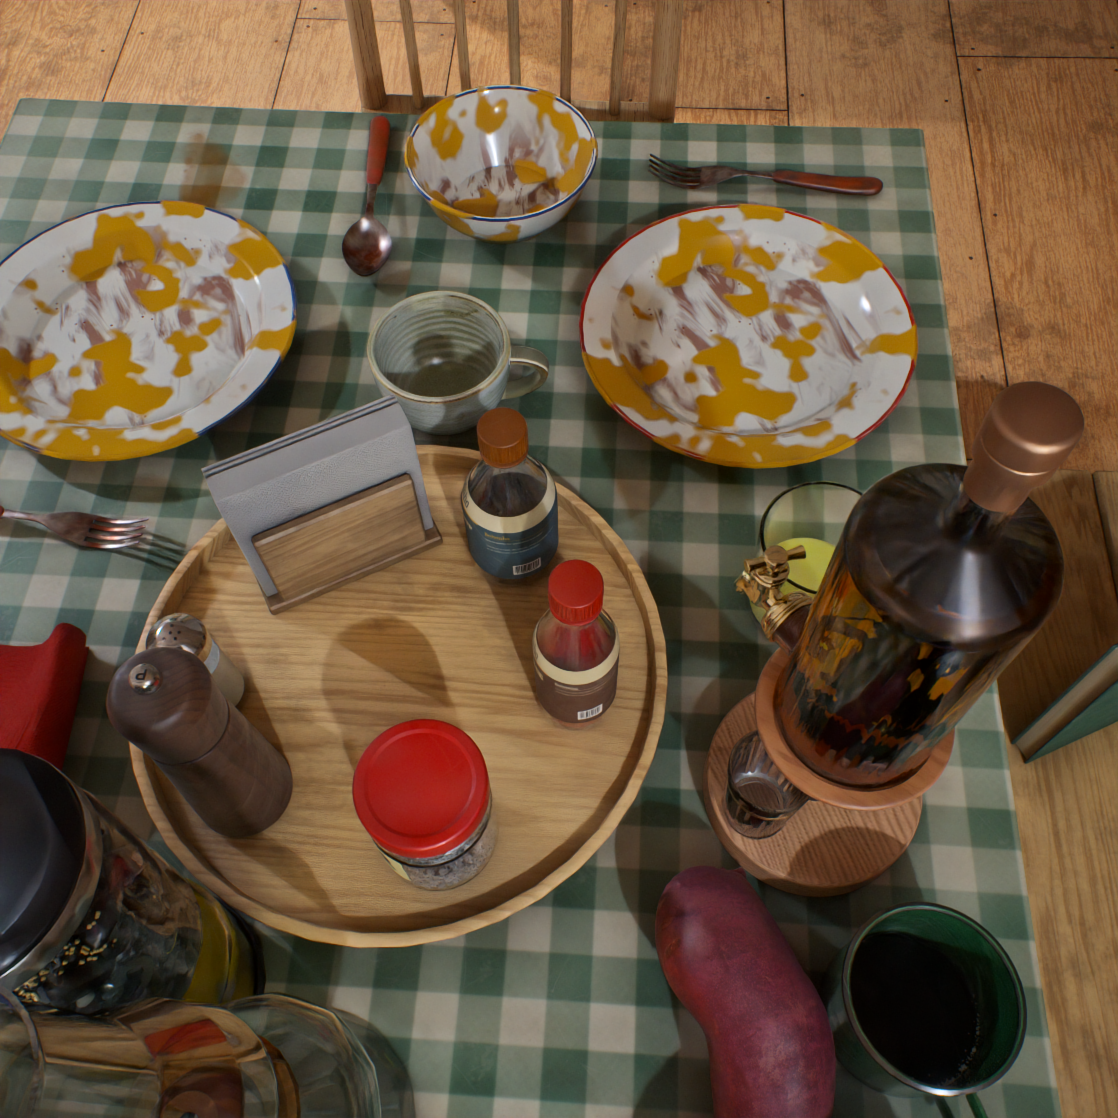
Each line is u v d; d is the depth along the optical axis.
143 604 0.743
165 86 2.123
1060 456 0.332
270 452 0.619
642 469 0.789
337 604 0.709
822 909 0.640
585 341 0.817
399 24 2.203
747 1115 0.538
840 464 0.789
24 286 0.857
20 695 0.696
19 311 0.852
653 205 0.916
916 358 0.803
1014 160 1.991
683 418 0.799
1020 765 0.988
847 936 0.633
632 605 0.706
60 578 0.754
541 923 0.638
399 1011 0.617
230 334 0.851
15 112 0.981
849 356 0.831
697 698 0.704
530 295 0.871
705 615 0.732
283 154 0.951
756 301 0.858
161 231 0.884
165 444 0.776
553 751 0.659
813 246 0.863
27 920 0.405
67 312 0.863
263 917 0.604
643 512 0.772
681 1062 0.602
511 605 0.707
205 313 0.861
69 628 0.687
